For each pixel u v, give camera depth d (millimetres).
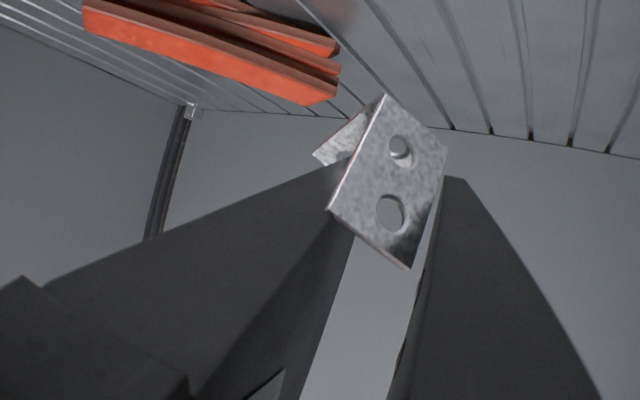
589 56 269
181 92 723
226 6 331
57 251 634
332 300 86
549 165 478
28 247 579
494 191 512
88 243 695
